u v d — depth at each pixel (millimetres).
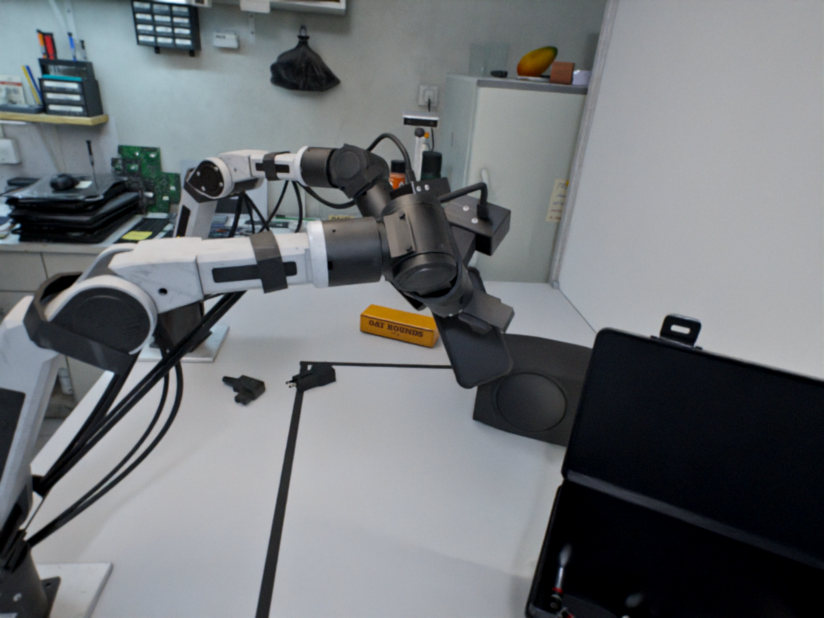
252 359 1052
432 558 665
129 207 2097
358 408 933
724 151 857
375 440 859
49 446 796
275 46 1967
